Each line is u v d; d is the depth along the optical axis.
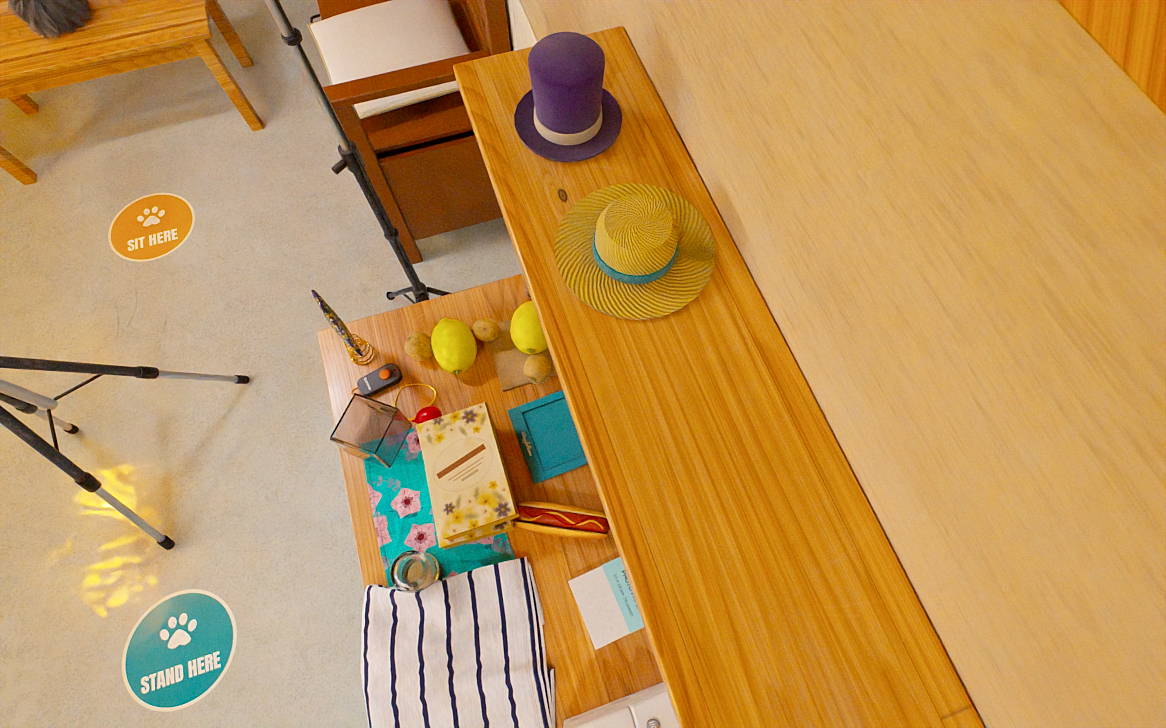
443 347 0.938
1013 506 0.318
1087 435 0.263
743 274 0.535
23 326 1.863
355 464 0.931
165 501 1.656
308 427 1.742
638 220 0.503
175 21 1.828
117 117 2.200
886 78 0.314
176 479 1.680
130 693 1.472
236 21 2.402
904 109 0.308
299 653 1.510
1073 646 0.307
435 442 0.860
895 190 0.332
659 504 0.455
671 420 0.481
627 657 0.828
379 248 1.985
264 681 1.485
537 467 0.926
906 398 0.378
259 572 1.585
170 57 1.863
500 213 1.896
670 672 0.410
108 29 1.812
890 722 0.400
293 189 2.077
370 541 0.886
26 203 2.046
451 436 0.862
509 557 0.877
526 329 0.940
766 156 0.453
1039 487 0.297
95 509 1.646
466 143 1.589
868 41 0.318
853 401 0.438
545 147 0.587
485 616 0.838
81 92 2.247
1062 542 0.294
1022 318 0.278
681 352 0.505
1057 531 0.295
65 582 1.571
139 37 1.800
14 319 1.872
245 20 2.405
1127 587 0.267
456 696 0.796
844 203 0.379
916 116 0.302
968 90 0.269
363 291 1.921
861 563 0.439
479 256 1.976
